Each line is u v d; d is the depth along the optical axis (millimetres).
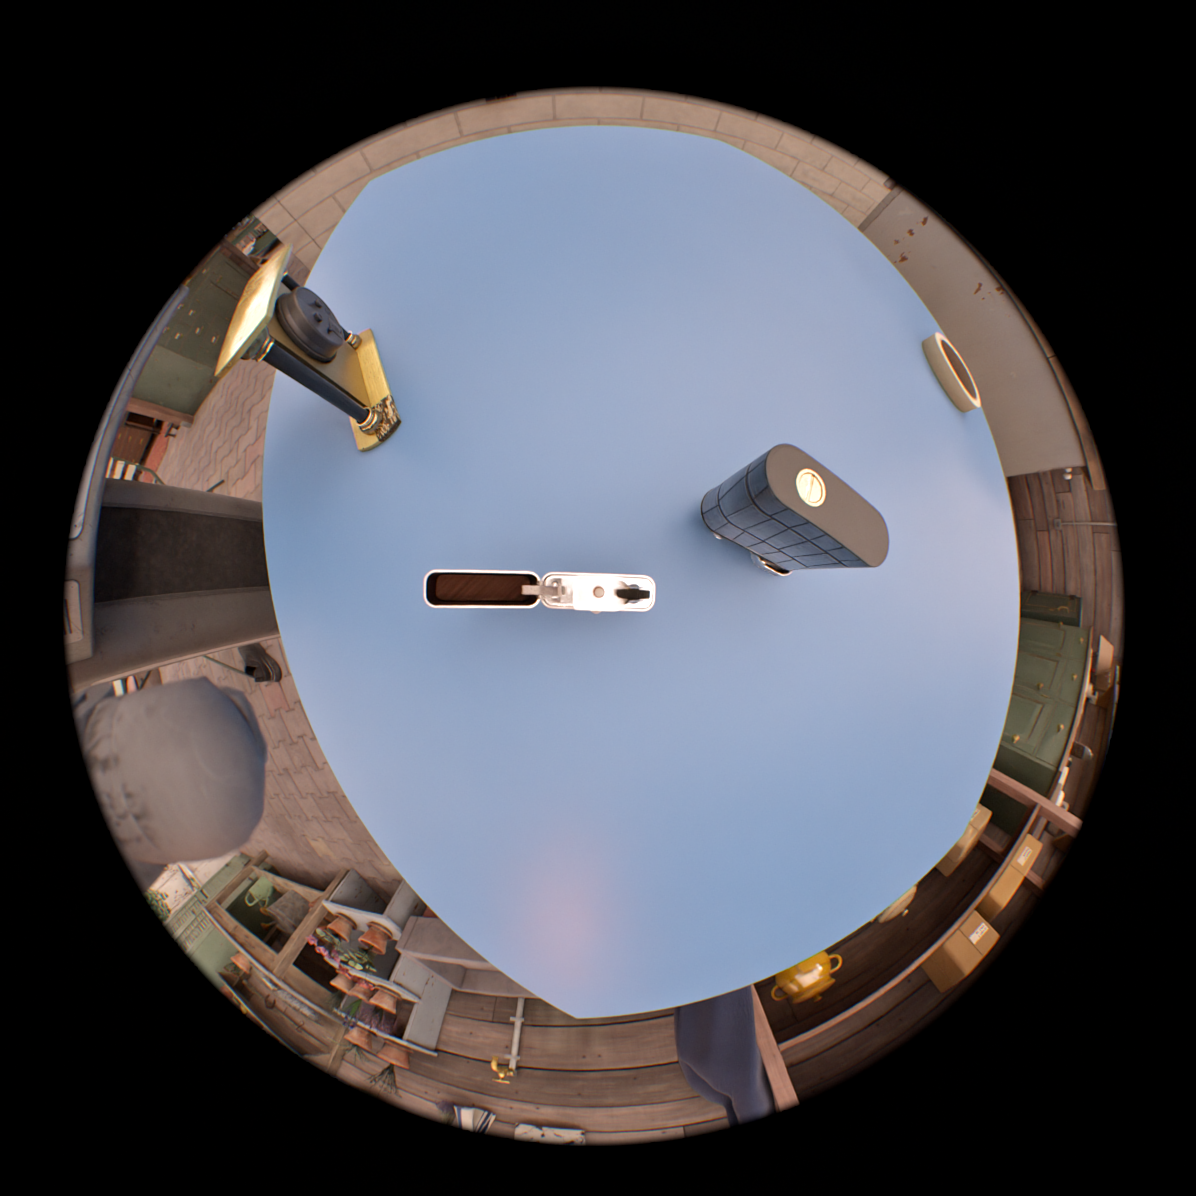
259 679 740
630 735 150
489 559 139
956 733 165
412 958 576
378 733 148
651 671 147
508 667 145
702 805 157
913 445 134
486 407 130
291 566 136
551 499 137
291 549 134
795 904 179
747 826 160
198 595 167
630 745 151
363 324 117
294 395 120
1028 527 702
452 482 134
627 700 148
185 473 680
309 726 873
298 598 138
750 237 109
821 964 346
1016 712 447
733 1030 220
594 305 123
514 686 146
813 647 148
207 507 178
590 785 153
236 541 236
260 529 284
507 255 114
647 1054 296
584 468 135
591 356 128
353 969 438
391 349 122
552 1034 430
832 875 176
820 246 105
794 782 158
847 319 121
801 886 174
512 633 143
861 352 125
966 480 136
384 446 130
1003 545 144
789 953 199
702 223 108
